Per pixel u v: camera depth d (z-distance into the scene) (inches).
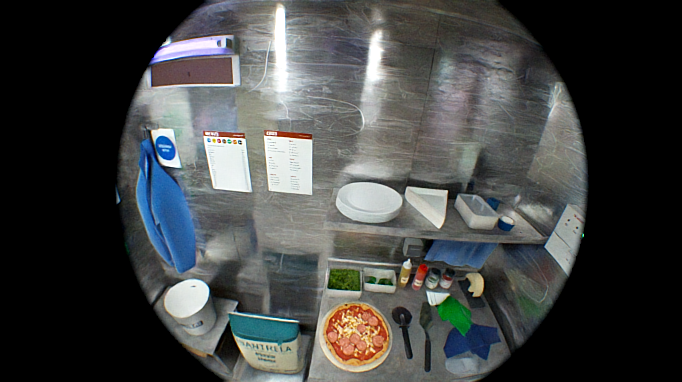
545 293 27.15
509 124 31.82
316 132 33.84
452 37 26.94
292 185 38.19
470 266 45.92
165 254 41.29
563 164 27.39
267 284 51.14
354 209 28.20
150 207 36.58
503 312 36.06
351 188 34.69
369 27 27.00
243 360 52.27
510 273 36.52
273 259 46.95
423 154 34.79
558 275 25.40
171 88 30.96
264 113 32.74
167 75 29.66
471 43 27.08
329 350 30.04
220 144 35.15
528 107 30.38
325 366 28.11
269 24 27.03
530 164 34.62
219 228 43.69
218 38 26.62
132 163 37.50
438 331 34.32
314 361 28.62
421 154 34.80
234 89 31.15
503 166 35.06
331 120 32.91
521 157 34.15
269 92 31.30
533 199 33.41
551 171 29.85
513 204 38.37
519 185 36.53
